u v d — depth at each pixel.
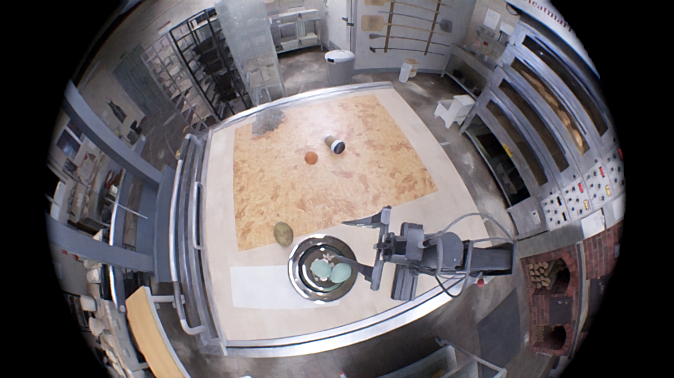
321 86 2.446
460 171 1.750
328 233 0.628
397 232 0.621
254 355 0.413
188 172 0.754
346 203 0.673
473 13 1.215
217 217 0.660
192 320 0.446
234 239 0.621
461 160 1.817
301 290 0.518
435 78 2.690
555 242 0.709
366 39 1.996
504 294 1.106
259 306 0.514
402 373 0.770
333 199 0.682
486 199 1.591
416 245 0.221
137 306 0.528
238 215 0.662
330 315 0.506
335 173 0.729
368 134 0.817
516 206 1.299
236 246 0.609
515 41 0.503
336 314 0.507
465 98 1.646
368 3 1.364
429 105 2.253
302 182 0.716
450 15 1.430
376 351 1.057
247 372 0.919
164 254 0.478
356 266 0.288
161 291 1.188
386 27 1.802
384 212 0.312
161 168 1.943
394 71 2.688
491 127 1.403
